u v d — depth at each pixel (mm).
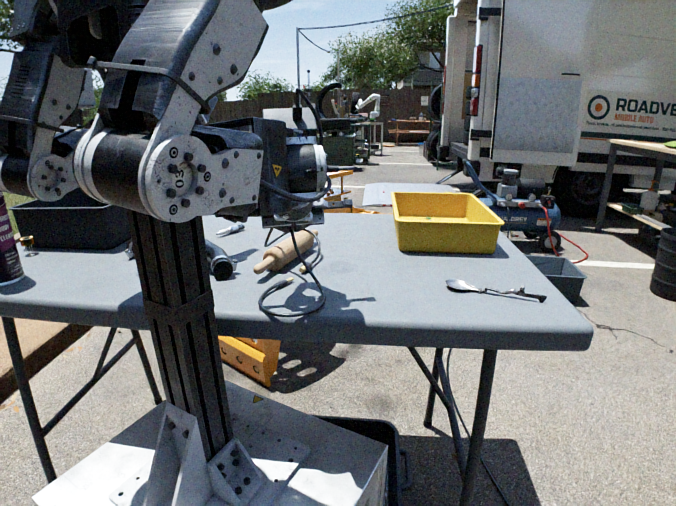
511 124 3444
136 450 643
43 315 609
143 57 229
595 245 3072
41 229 829
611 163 3204
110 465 609
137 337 1265
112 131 245
